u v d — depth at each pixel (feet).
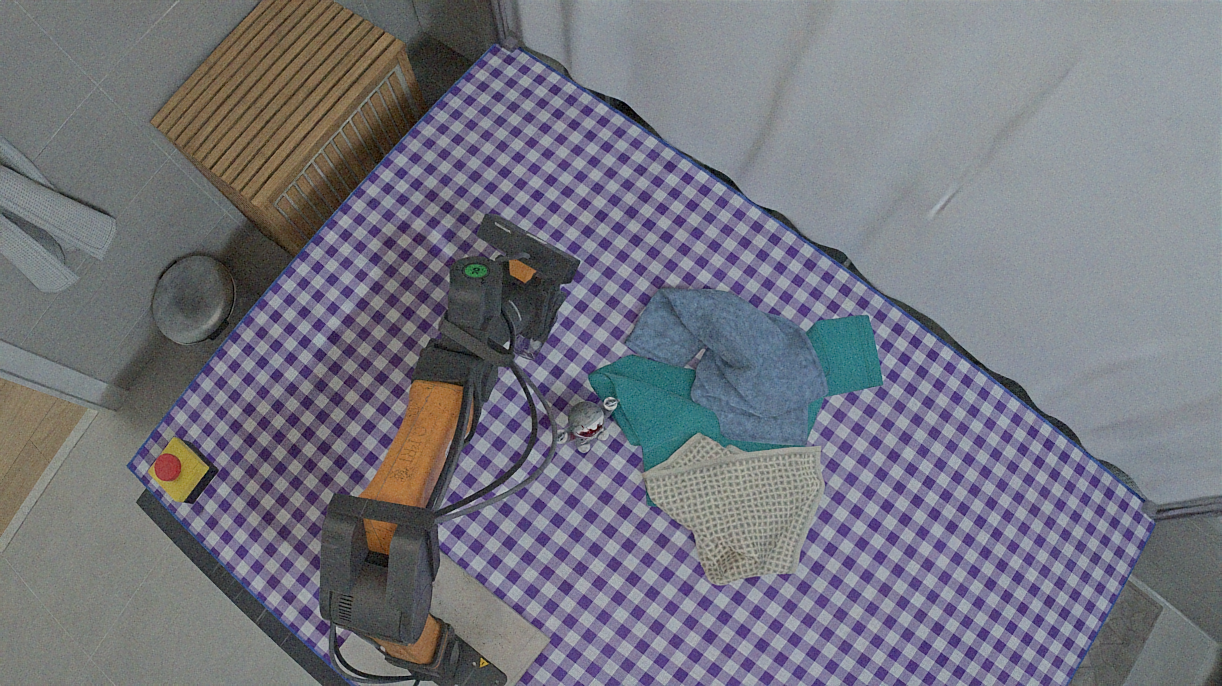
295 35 4.754
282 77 4.674
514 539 3.558
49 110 3.953
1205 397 2.719
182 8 4.398
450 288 2.673
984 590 3.506
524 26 4.019
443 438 2.470
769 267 3.889
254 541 3.534
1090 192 2.383
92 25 3.869
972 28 2.161
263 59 4.736
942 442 3.681
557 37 3.949
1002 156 2.510
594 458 3.652
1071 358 3.245
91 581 5.812
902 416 3.711
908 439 3.684
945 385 3.750
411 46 6.882
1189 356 2.599
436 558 2.321
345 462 3.634
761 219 3.951
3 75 3.521
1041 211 2.621
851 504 3.607
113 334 5.668
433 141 4.046
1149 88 1.865
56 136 4.115
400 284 3.851
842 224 3.643
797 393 3.626
